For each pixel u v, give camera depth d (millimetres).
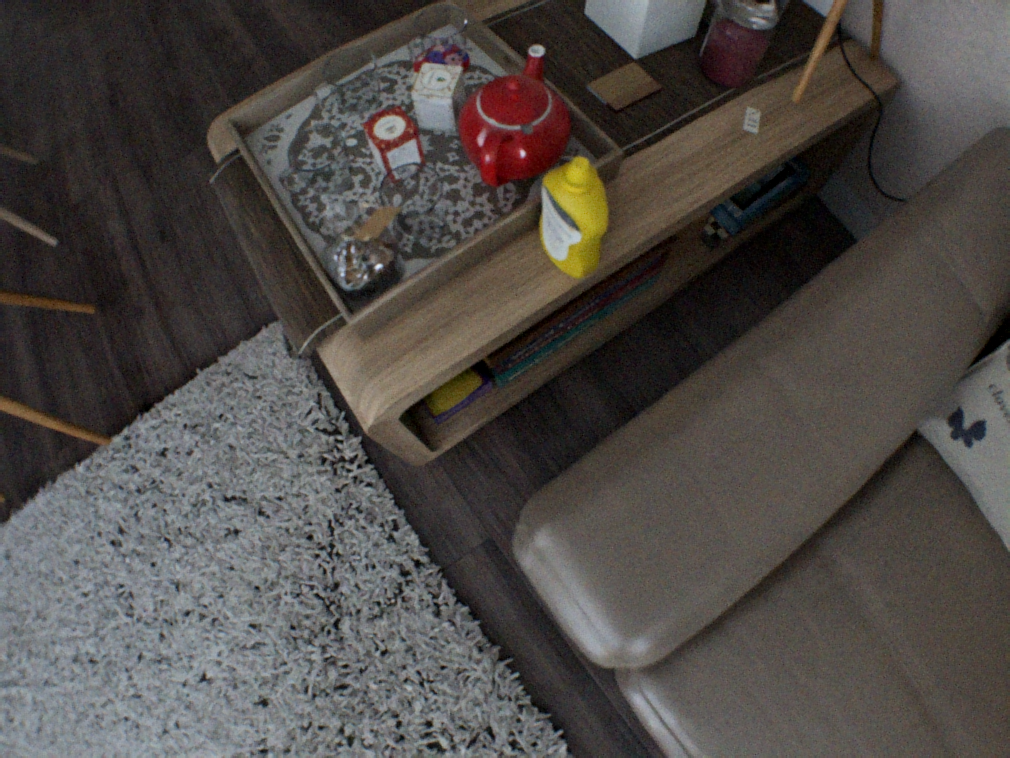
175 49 1497
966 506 637
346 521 1041
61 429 979
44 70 1521
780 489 501
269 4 1544
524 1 902
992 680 557
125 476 1063
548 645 995
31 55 1560
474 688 947
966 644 580
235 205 777
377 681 954
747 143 802
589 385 1151
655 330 1187
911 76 878
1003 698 546
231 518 1056
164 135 1379
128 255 1259
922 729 550
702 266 1171
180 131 1381
